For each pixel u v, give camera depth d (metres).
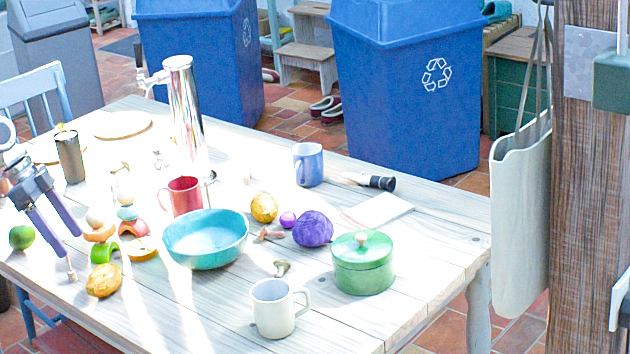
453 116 3.608
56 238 1.737
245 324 1.694
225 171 2.326
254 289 1.655
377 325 1.650
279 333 1.632
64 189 2.319
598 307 1.346
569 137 1.272
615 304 1.305
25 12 4.217
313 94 4.778
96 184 2.329
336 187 2.181
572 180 1.295
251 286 1.815
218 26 4.014
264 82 5.023
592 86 1.141
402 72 3.410
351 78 3.697
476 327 2.085
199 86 4.175
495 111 3.949
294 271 1.852
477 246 1.866
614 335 1.366
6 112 2.694
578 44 1.201
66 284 1.885
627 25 1.144
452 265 1.810
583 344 1.393
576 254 1.339
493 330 2.756
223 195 2.201
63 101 2.822
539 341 2.677
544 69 3.699
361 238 1.749
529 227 1.338
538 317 2.792
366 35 3.423
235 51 4.069
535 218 1.351
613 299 1.304
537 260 1.390
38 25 4.214
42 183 1.750
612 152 1.231
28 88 2.738
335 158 2.332
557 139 1.288
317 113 4.438
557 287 1.389
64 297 1.838
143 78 2.114
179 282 1.854
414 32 3.371
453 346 2.706
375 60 3.432
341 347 1.599
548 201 1.378
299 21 4.929
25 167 1.740
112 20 6.321
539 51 1.291
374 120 3.607
